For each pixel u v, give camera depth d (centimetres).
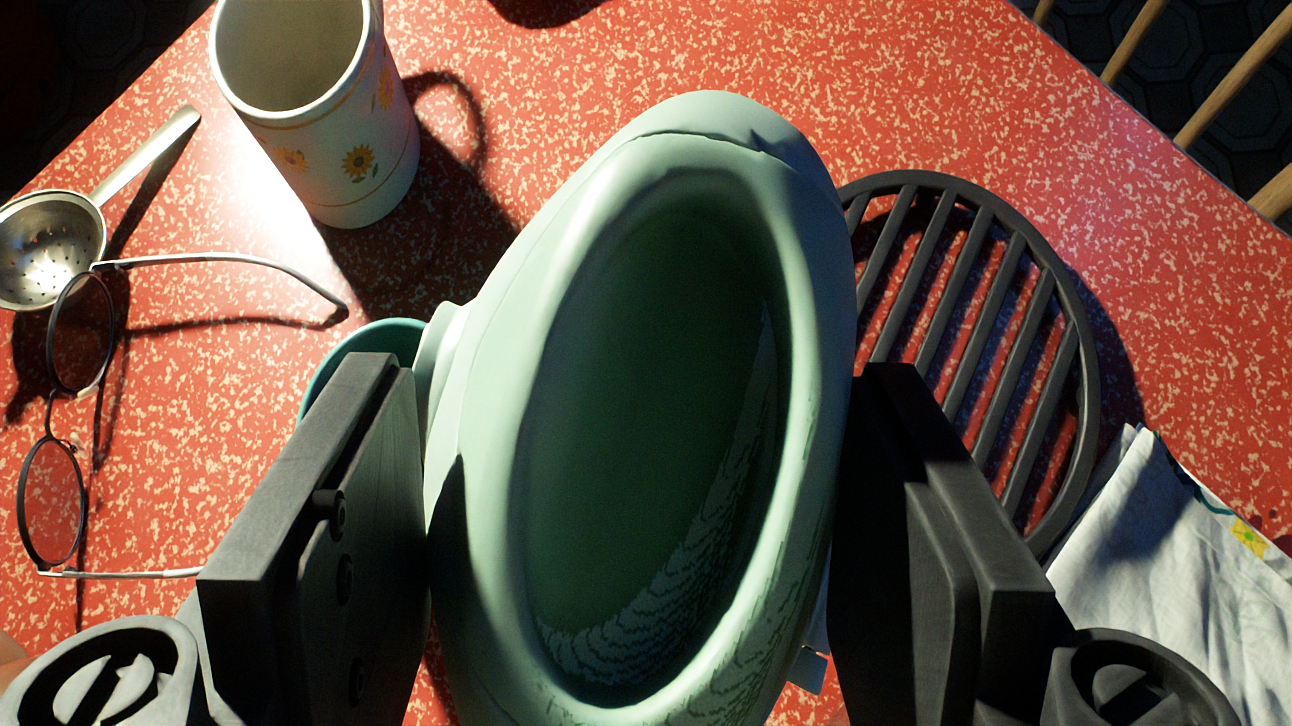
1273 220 69.9
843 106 49.4
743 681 8.0
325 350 46.8
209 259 45.9
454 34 52.0
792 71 50.2
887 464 8.6
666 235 9.5
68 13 148.4
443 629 9.5
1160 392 43.9
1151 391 43.9
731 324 9.8
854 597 9.8
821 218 8.8
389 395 9.3
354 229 48.7
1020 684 6.8
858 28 50.7
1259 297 45.0
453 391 11.0
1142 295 45.4
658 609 9.4
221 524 44.4
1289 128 131.2
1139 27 71.2
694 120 9.1
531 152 49.6
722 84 50.2
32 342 47.8
